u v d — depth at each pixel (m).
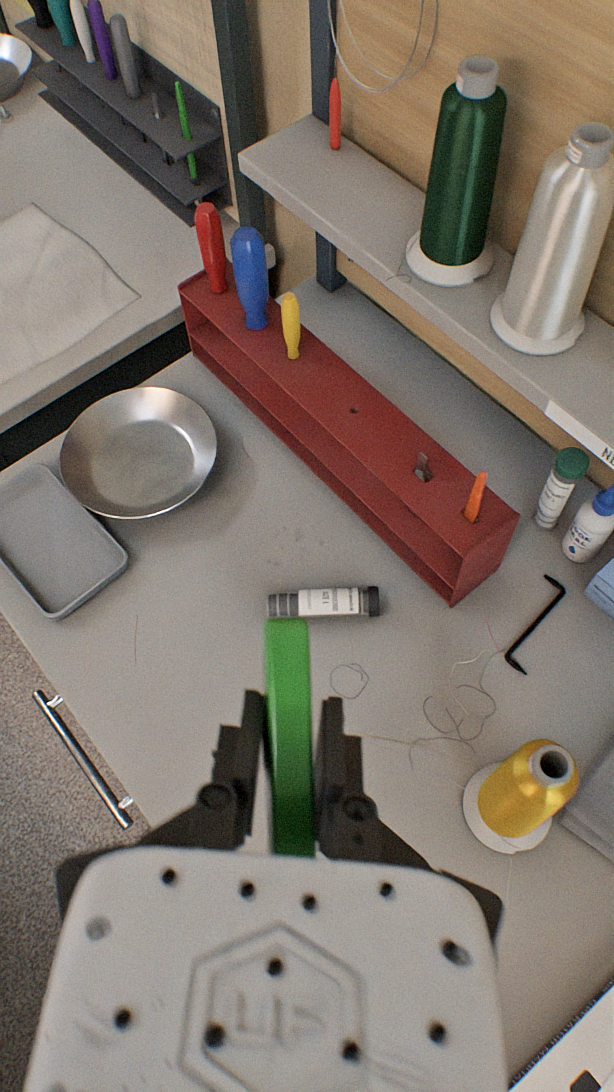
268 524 0.732
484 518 0.618
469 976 0.175
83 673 0.670
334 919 0.182
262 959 0.173
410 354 0.823
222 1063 0.155
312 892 0.187
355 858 0.213
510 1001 0.545
